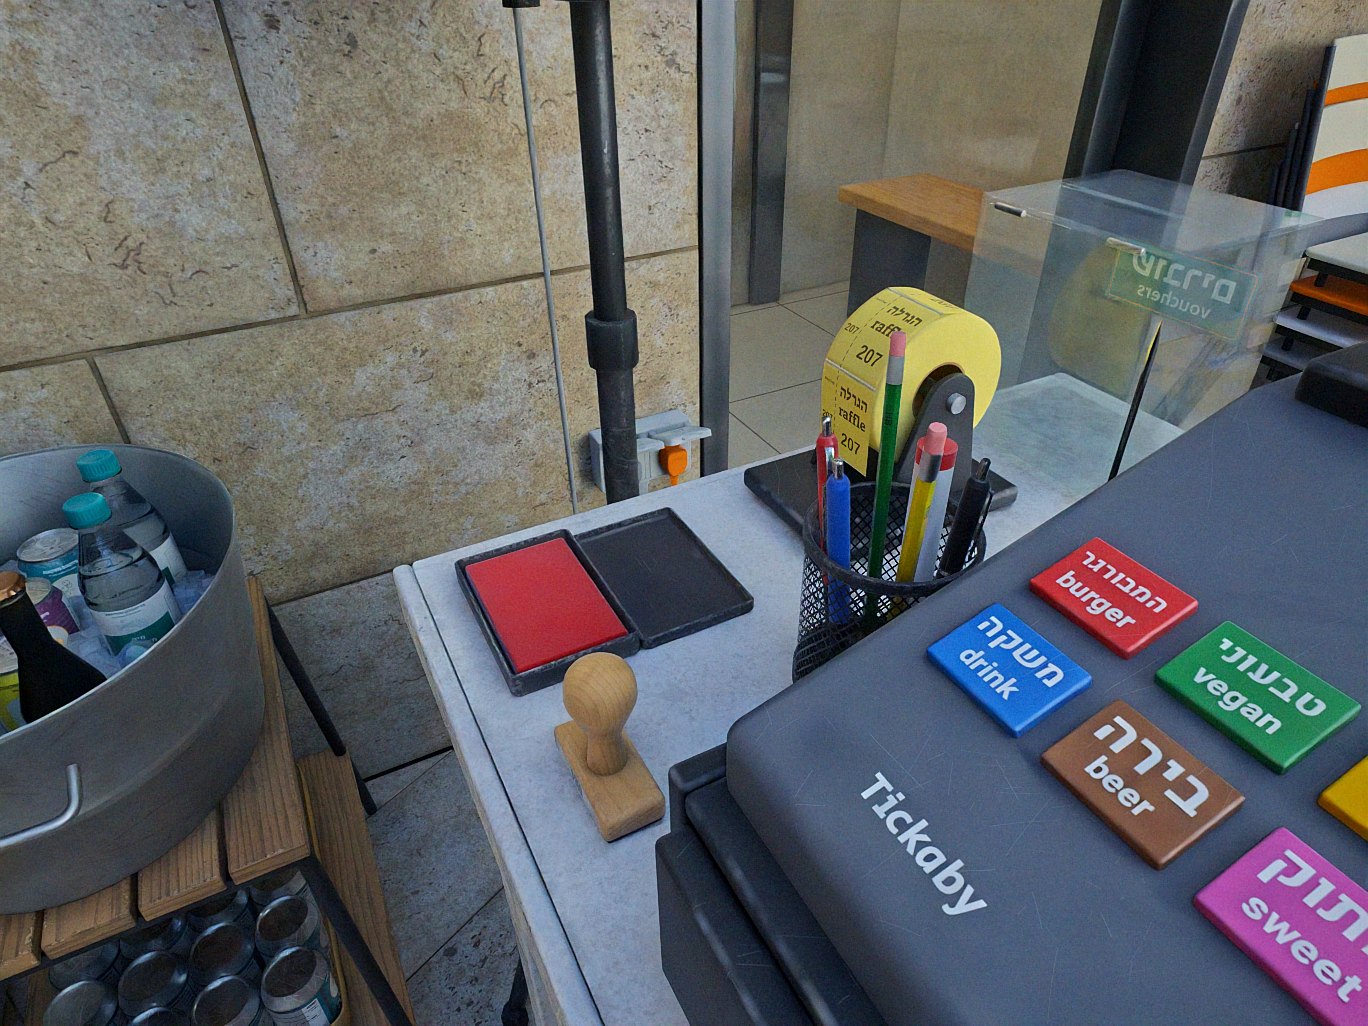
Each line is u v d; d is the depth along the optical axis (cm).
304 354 105.3
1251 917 18.1
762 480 57.4
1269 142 173.6
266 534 114.5
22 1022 113.2
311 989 89.4
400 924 123.5
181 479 89.4
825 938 22.6
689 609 49.0
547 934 33.6
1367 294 163.9
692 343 131.6
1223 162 169.8
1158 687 22.8
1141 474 28.5
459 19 95.4
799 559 53.2
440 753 162.8
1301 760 20.5
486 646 47.0
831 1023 20.9
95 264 90.8
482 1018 112.7
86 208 88.0
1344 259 159.8
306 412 109.0
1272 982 17.5
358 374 109.7
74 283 90.7
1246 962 17.9
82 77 82.8
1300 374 31.1
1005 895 20.0
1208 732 21.6
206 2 84.4
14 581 61.8
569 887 35.2
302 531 116.8
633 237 118.3
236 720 78.9
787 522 55.1
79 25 80.9
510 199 107.8
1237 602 24.1
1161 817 20.0
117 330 94.7
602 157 74.5
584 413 128.7
